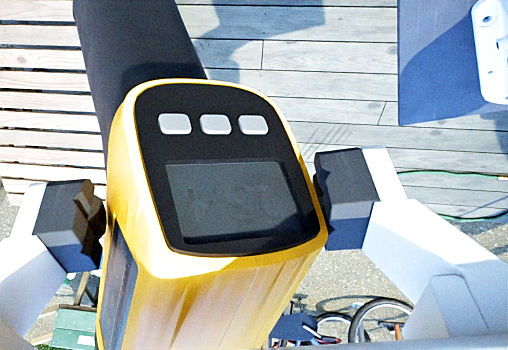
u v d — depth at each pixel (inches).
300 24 55.37
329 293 119.28
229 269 3.10
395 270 3.42
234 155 3.66
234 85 4.20
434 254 2.89
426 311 2.80
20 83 49.47
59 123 51.82
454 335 2.48
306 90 63.73
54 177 56.87
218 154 3.61
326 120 67.91
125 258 3.74
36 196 3.87
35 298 3.77
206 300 3.31
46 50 46.66
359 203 3.27
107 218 4.40
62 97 49.69
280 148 3.89
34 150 54.77
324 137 70.97
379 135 68.93
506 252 90.93
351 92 62.89
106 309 4.67
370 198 3.27
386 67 58.71
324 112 66.65
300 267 3.52
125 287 3.83
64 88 48.97
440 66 20.92
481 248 2.81
